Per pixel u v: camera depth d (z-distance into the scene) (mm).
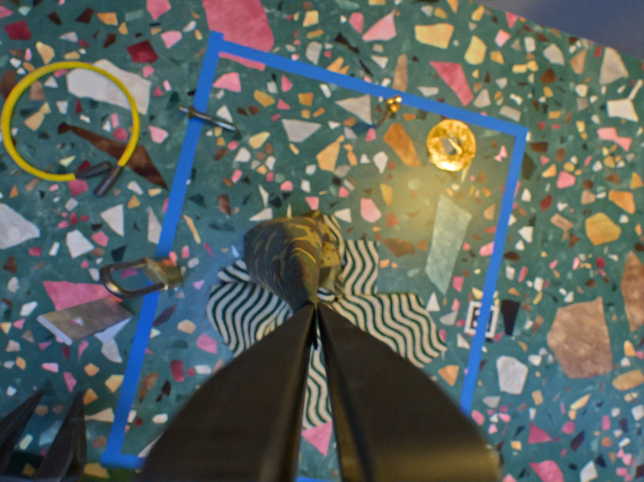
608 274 447
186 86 380
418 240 413
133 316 367
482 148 427
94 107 367
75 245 361
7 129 351
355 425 50
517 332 428
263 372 61
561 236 439
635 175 456
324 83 402
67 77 364
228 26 388
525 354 428
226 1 388
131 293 263
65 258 360
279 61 395
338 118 403
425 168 416
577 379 437
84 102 366
